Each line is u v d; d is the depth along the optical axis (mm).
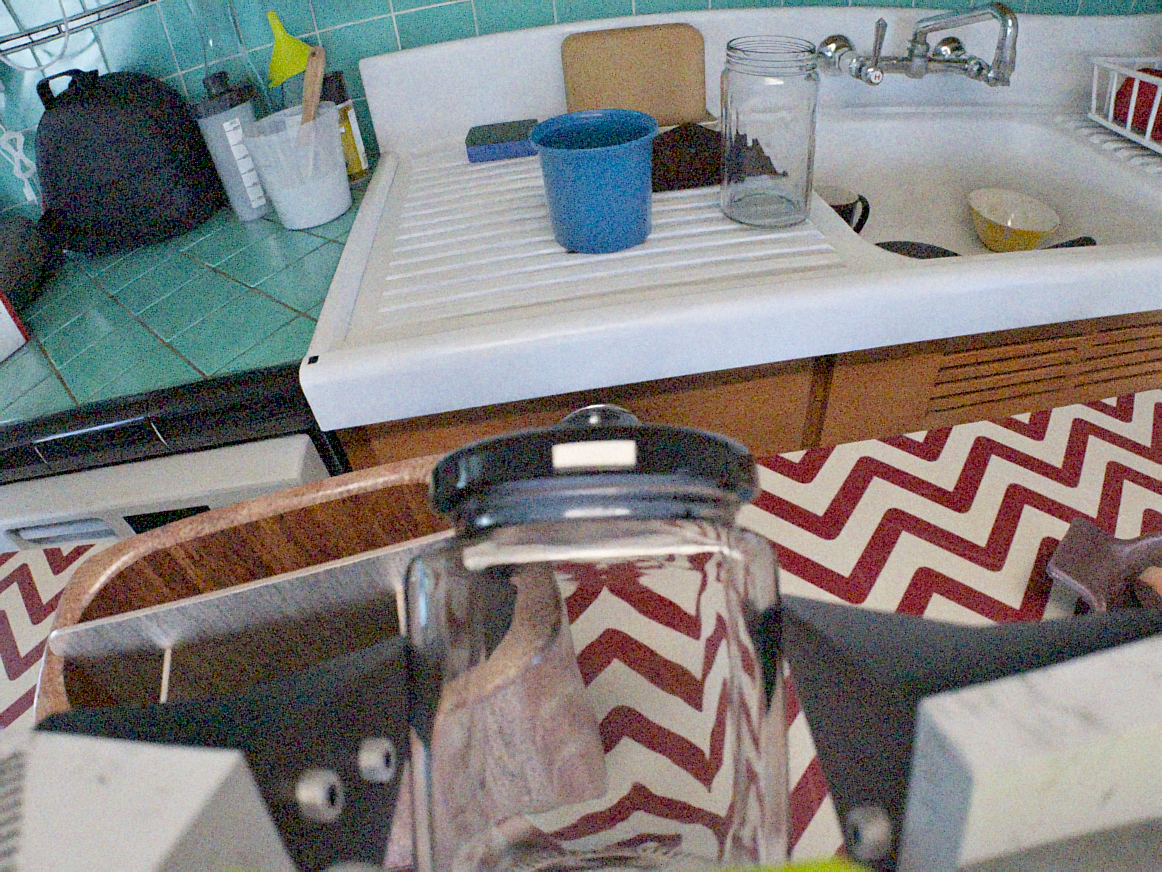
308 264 683
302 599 210
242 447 562
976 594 347
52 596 412
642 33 761
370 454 617
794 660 100
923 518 392
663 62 784
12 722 334
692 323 521
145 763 53
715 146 776
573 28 822
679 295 536
